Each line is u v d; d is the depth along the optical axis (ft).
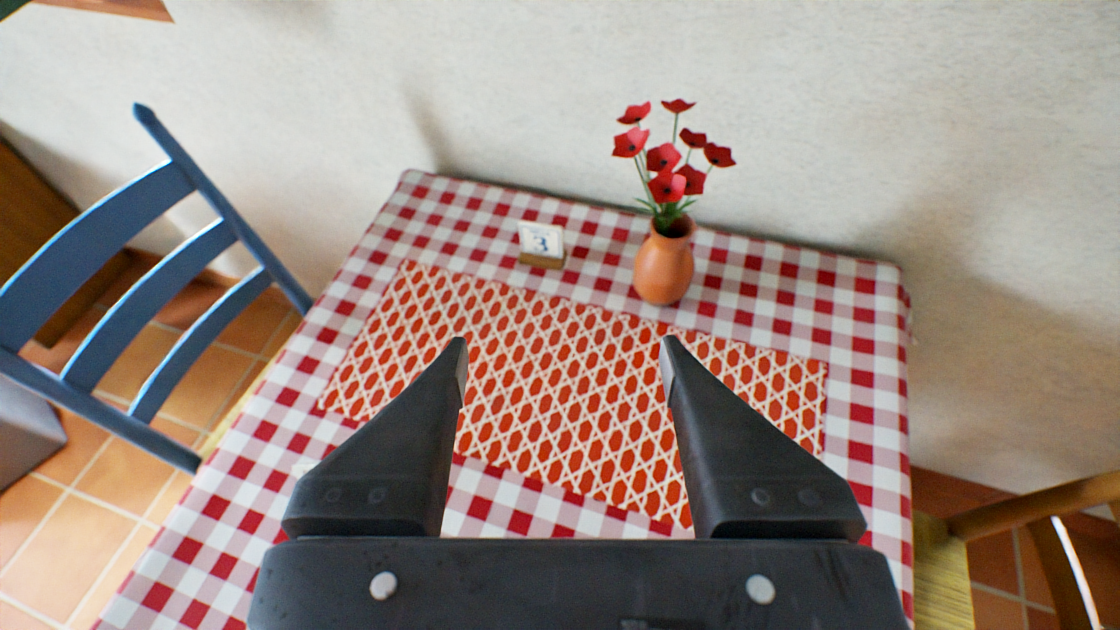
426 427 0.539
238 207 4.408
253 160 3.785
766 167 2.454
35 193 5.156
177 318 5.751
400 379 2.354
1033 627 3.722
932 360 3.100
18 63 3.810
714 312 2.443
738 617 0.381
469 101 2.720
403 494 0.476
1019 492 3.906
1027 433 3.339
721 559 0.412
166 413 5.116
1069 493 2.161
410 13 2.421
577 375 2.307
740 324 2.398
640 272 2.307
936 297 2.719
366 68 2.765
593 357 2.351
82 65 3.567
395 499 0.472
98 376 2.670
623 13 2.113
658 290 2.304
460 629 0.381
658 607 0.388
